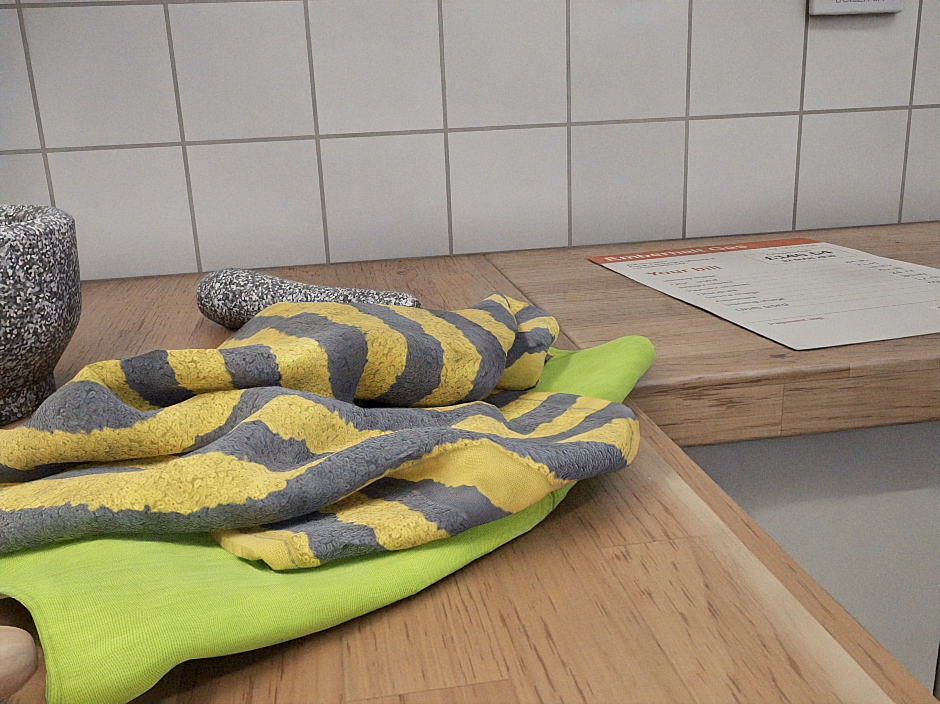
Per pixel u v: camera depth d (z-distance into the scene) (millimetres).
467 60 755
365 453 279
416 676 234
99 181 734
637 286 655
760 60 796
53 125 717
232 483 271
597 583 273
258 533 279
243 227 763
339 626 257
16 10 690
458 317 389
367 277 726
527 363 403
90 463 322
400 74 749
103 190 737
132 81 717
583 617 256
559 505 324
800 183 834
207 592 237
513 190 792
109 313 641
